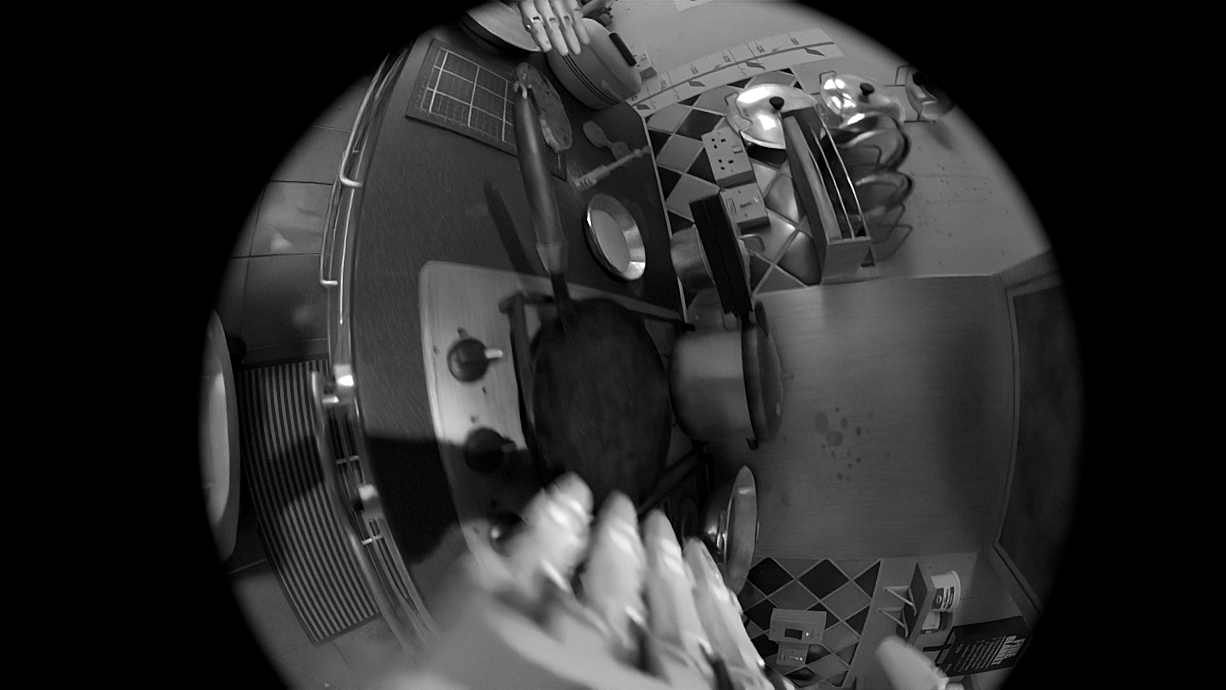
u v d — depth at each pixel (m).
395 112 0.122
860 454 0.513
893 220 0.383
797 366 0.552
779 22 0.290
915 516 0.459
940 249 0.344
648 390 0.387
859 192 0.319
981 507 0.367
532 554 0.055
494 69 0.192
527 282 0.281
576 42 0.140
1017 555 0.236
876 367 0.468
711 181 0.544
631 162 0.498
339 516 0.232
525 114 0.127
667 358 0.542
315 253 0.509
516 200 0.266
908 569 0.480
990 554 0.324
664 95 0.526
